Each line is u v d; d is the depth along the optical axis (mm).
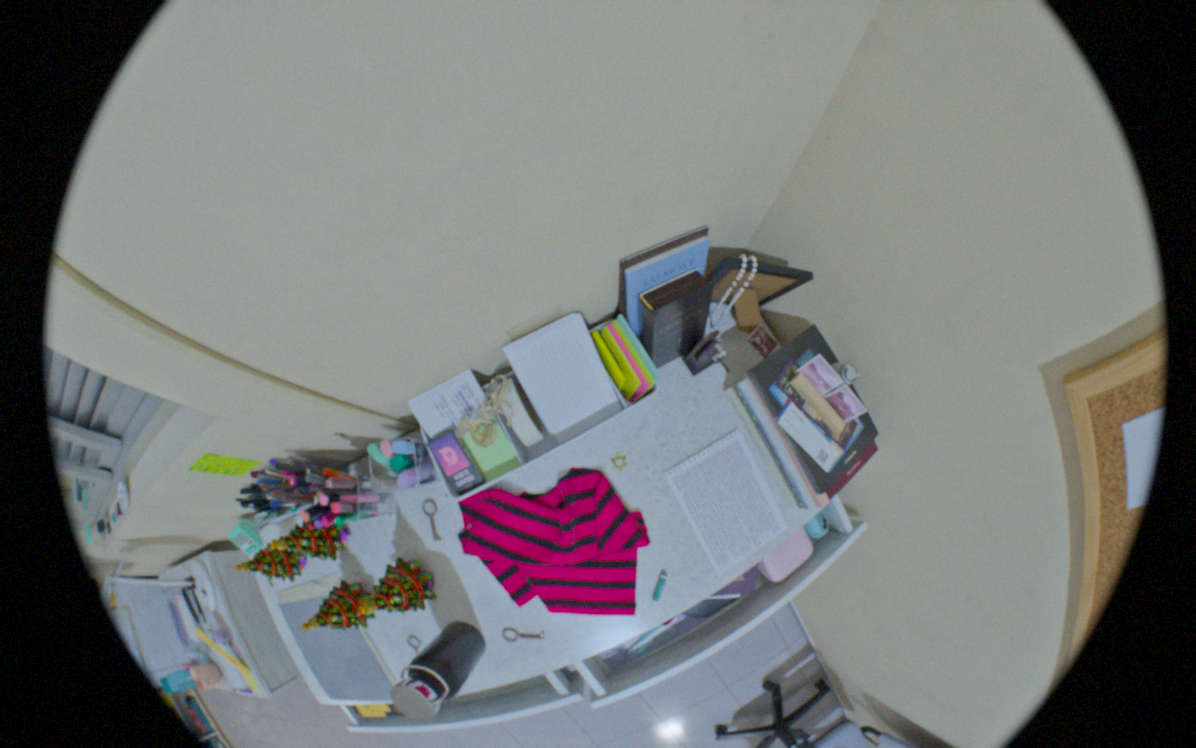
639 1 109
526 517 413
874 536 436
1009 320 152
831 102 237
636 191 265
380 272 195
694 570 405
